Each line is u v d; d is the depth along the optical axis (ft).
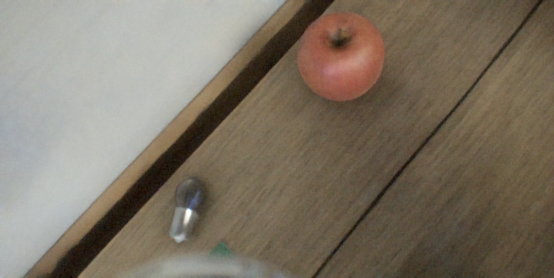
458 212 0.910
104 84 0.948
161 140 1.195
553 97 0.954
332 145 1.042
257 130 1.111
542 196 0.880
